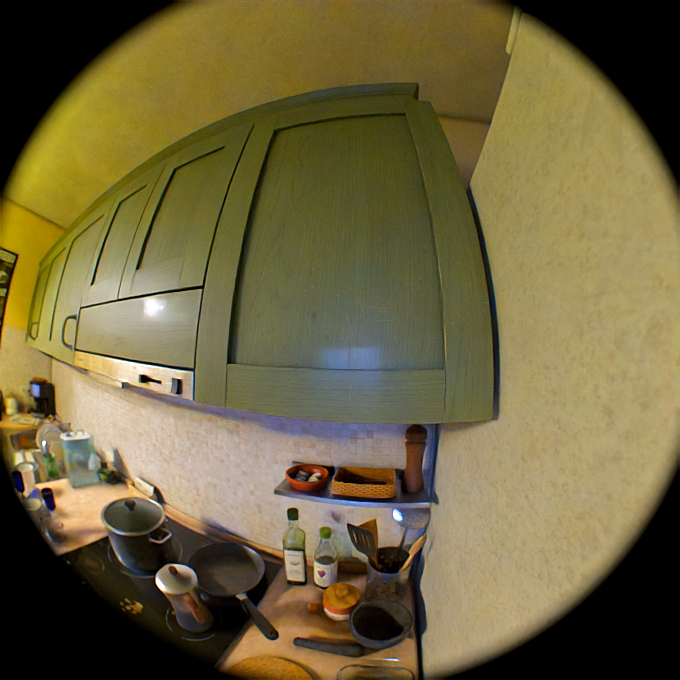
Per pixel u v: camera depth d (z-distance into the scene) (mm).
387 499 425
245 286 311
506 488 174
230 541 546
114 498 519
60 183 627
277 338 289
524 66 75
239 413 633
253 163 353
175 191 402
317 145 344
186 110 616
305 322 286
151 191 421
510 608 72
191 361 301
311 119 355
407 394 244
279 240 315
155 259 368
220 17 241
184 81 466
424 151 296
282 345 286
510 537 133
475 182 258
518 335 197
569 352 119
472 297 248
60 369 964
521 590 77
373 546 369
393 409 243
